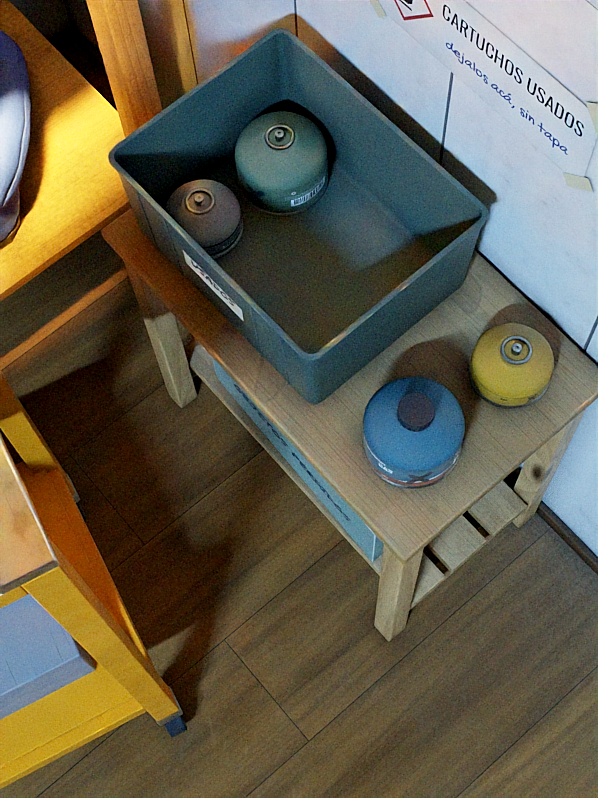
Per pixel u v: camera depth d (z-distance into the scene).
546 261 1.299
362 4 1.260
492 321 1.371
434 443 1.241
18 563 0.920
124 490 1.838
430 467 1.247
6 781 1.489
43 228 1.691
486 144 1.240
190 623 1.758
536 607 1.751
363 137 1.357
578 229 1.202
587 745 1.676
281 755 1.684
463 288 1.388
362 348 1.290
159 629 1.756
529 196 1.238
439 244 1.378
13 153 1.540
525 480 1.638
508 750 1.677
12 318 1.954
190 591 1.776
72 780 1.680
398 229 1.417
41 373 1.916
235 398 1.754
